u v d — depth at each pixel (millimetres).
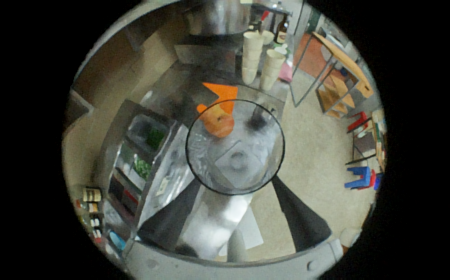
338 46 1029
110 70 215
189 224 303
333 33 1374
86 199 148
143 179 355
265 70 345
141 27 161
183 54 444
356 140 1146
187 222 305
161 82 476
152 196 274
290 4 307
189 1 94
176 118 416
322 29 1513
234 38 381
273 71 327
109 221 212
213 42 372
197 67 489
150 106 440
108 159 282
